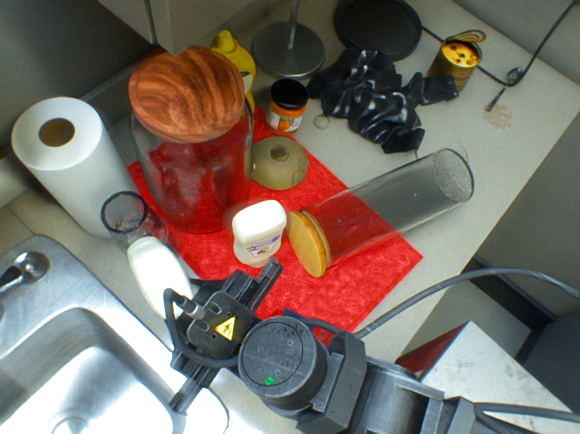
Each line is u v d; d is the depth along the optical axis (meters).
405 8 1.025
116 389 0.793
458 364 0.788
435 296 0.774
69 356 0.795
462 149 0.906
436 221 0.833
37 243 0.728
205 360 0.382
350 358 0.384
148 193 0.785
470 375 0.782
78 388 0.788
